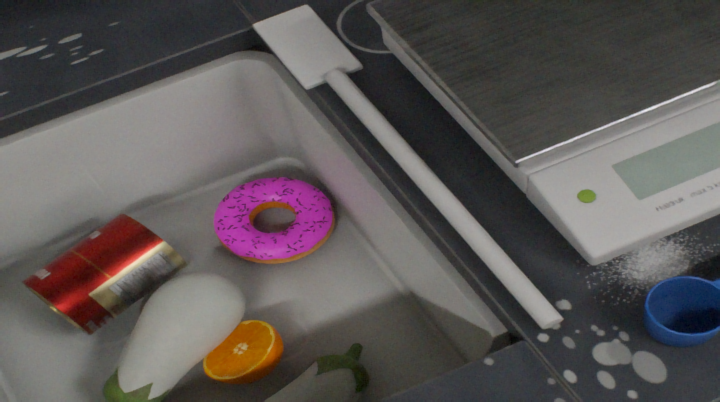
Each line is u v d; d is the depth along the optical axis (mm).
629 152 784
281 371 1004
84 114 934
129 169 1033
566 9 831
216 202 1107
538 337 761
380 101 881
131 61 925
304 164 1119
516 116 783
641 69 796
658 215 773
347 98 869
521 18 830
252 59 952
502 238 805
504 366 752
